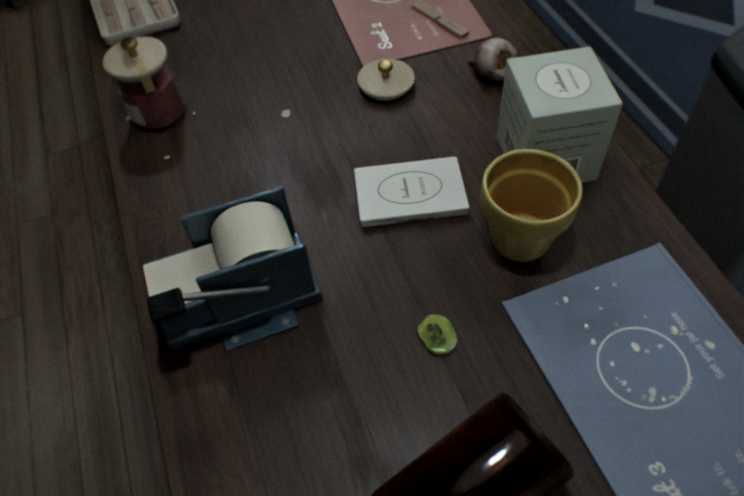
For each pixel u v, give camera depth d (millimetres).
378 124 882
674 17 2426
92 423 1632
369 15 1015
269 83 940
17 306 1842
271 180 833
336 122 888
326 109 903
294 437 640
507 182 734
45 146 2204
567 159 764
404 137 865
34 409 1661
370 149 856
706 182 1485
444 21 986
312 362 685
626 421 629
